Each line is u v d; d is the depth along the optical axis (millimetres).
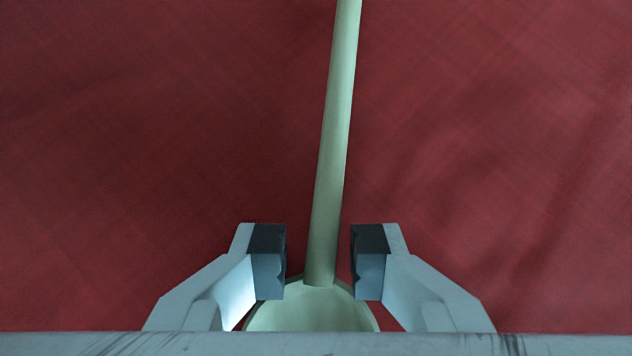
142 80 132
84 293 112
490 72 137
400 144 128
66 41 135
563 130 131
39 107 128
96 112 128
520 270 117
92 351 53
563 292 116
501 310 114
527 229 121
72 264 114
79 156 123
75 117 127
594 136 131
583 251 120
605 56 140
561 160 128
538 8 145
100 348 54
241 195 121
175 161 124
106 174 122
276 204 121
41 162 122
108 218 118
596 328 113
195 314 69
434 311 69
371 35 140
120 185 121
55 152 124
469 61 138
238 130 128
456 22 142
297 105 131
